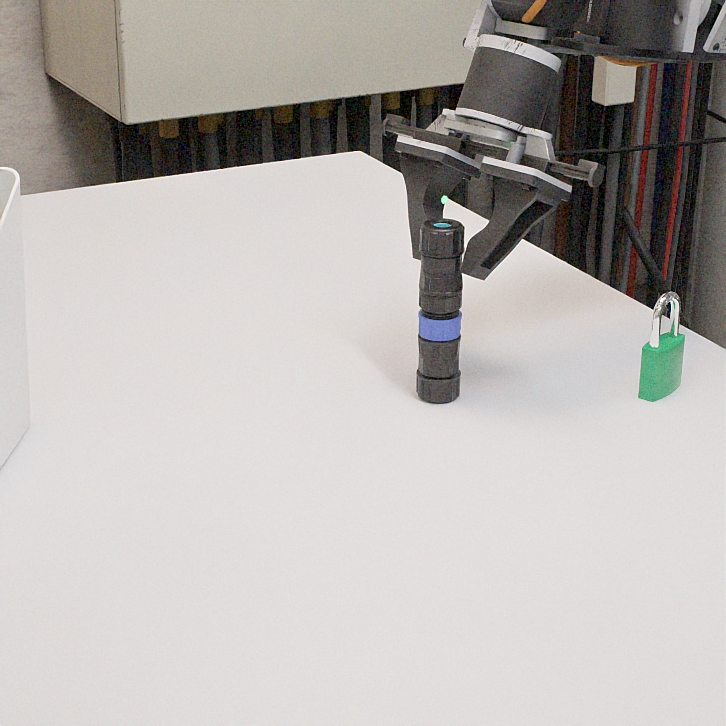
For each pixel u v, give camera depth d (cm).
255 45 184.8
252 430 103.6
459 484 96.9
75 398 108.0
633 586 86.1
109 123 199.0
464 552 89.4
